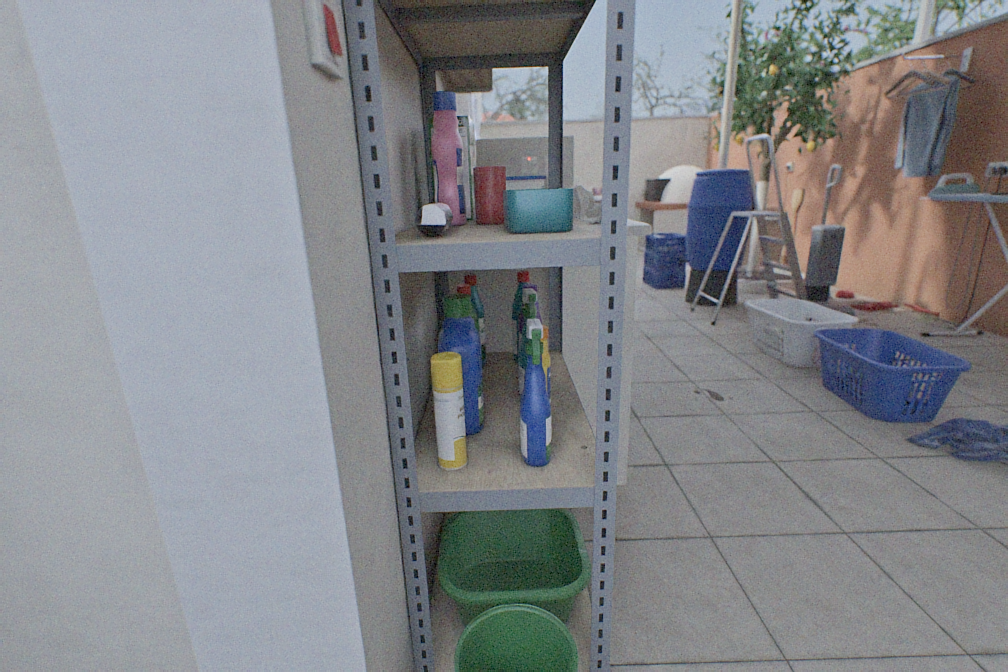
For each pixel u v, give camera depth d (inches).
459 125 44.46
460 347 38.76
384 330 30.28
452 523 47.71
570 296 61.05
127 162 18.54
